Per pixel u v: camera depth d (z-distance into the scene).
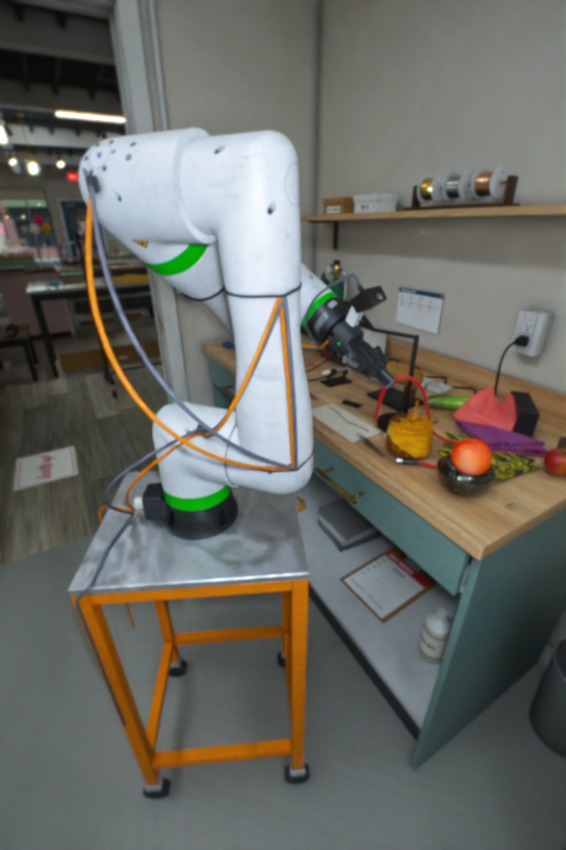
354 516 1.626
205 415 0.681
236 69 1.480
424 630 1.164
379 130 1.430
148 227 0.479
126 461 2.574
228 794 1.048
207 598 1.618
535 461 0.900
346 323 0.837
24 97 4.503
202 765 1.107
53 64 3.991
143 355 0.453
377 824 0.991
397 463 0.897
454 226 1.261
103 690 1.291
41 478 2.400
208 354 1.761
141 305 7.433
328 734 1.176
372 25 1.345
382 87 1.373
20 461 2.578
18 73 4.229
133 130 1.398
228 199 0.421
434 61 1.184
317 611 1.560
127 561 0.708
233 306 0.501
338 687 1.298
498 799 1.032
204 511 0.742
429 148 1.272
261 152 0.398
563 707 1.049
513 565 0.807
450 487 0.760
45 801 1.031
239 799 1.038
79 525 2.019
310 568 1.531
